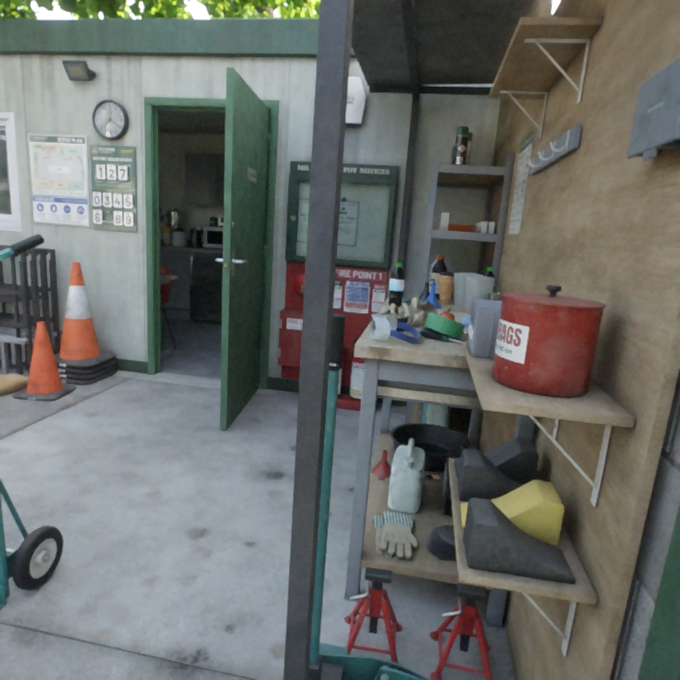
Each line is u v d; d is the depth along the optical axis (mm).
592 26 1270
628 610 881
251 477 2470
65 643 1441
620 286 964
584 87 1360
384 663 1293
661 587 750
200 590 1686
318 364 857
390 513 1897
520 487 1142
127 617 1551
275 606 1638
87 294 3962
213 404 3432
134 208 3733
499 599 1593
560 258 1420
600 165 1158
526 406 862
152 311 3874
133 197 3717
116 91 3590
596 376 1041
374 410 1543
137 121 3602
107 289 3921
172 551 1875
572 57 1485
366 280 3521
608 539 897
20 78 3697
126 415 3135
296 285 3559
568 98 1522
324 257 818
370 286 3524
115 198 3728
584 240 1218
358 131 3346
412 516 1892
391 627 1584
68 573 1723
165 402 3406
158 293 3894
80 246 3888
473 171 2510
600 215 1122
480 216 3315
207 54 3388
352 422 3281
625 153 1011
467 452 1255
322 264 821
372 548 1718
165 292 4680
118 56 3537
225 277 2789
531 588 928
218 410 3328
